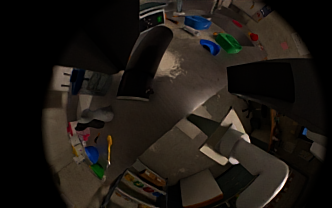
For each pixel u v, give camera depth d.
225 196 0.813
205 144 0.249
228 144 0.206
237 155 0.169
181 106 0.149
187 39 0.101
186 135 1.125
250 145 0.142
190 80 0.139
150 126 0.149
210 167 1.379
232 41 0.084
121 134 0.141
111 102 0.115
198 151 1.221
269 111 0.696
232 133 0.221
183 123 1.067
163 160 1.177
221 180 1.328
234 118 0.246
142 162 1.141
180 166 1.253
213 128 0.366
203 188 0.897
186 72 0.133
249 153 0.126
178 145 1.145
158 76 0.127
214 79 0.144
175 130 1.087
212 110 1.096
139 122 0.143
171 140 1.112
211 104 1.073
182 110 0.151
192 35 0.096
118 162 0.156
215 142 0.254
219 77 0.144
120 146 0.146
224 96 1.072
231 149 0.184
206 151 0.257
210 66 0.134
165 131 0.156
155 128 0.152
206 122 0.481
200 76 0.139
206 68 0.135
